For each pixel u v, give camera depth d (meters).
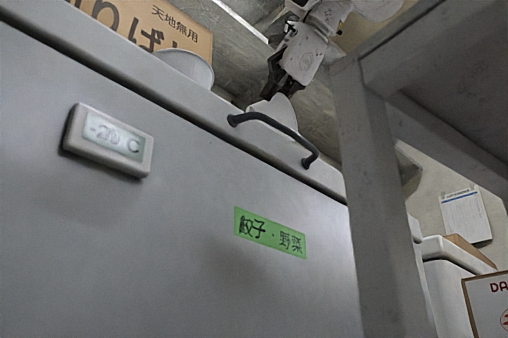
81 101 0.419
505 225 1.982
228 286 0.479
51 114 0.390
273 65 0.849
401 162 2.258
